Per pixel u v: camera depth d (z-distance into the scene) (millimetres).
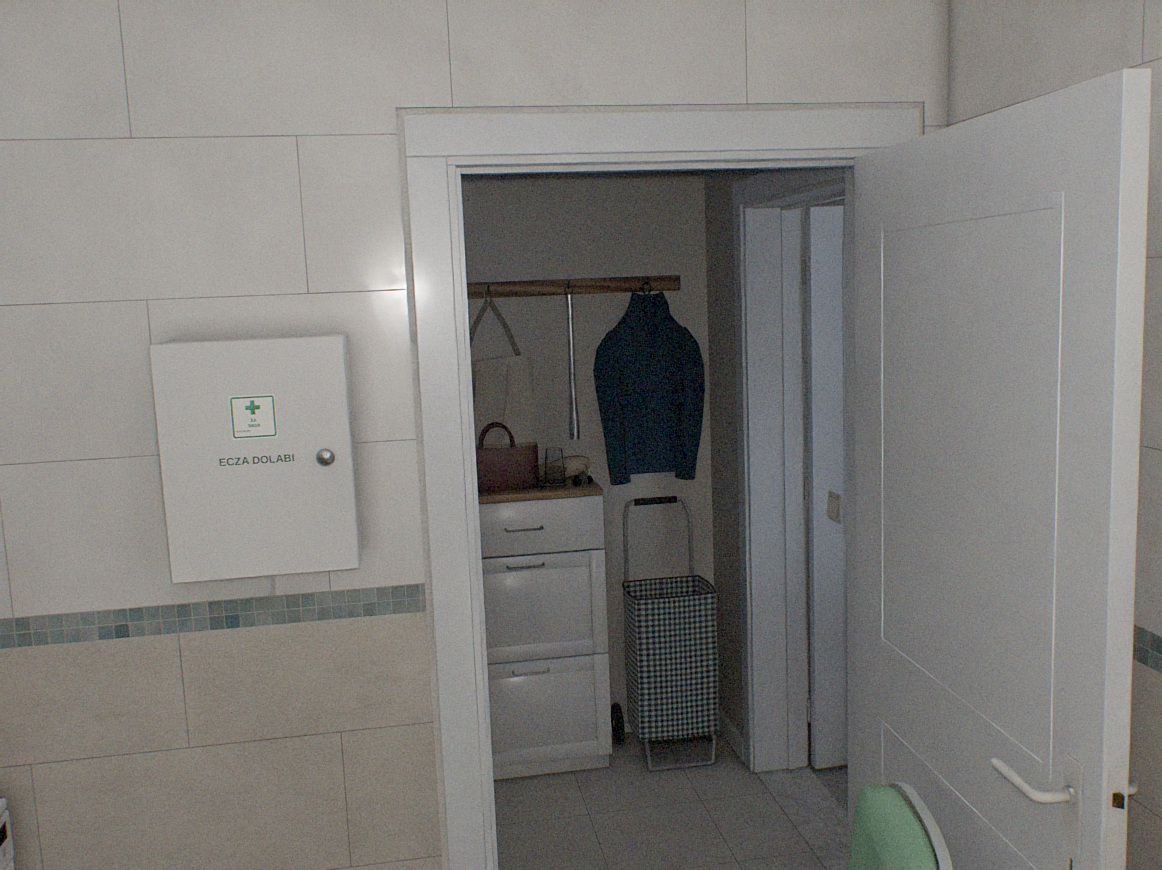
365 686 2135
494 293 3882
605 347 3889
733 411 3796
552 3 2025
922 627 1967
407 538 2111
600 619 3747
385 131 2004
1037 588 1569
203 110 1944
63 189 1921
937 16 2158
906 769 2076
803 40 2117
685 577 4033
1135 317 1352
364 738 2148
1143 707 1700
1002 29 1973
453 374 2078
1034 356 1541
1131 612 1407
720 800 3610
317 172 1992
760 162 2187
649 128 2082
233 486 1895
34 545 1992
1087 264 1402
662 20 2065
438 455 2094
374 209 2018
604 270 3958
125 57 1911
